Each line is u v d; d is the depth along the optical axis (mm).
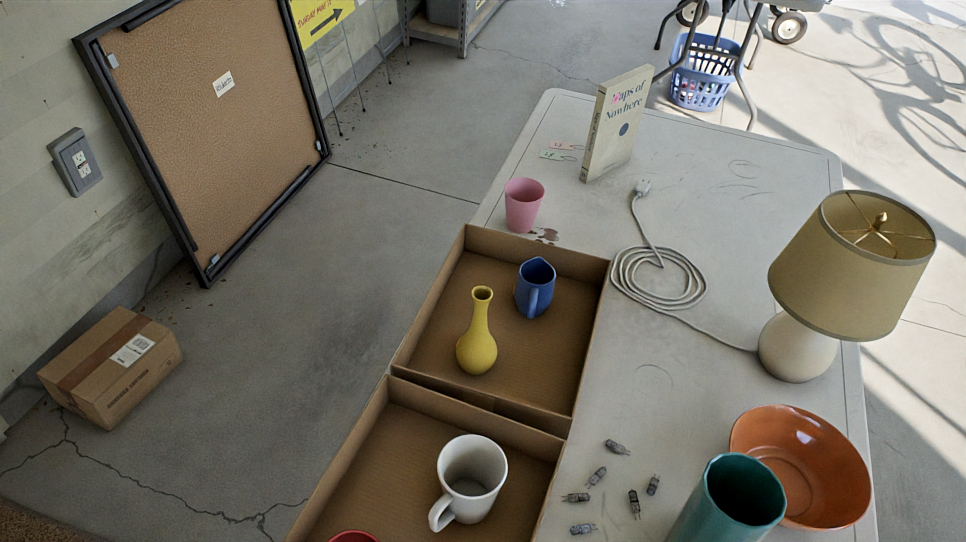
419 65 3290
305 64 2411
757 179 1483
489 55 3415
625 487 922
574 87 3229
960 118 3253
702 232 1336
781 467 954
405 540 844
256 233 2301
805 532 892
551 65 3379
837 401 1053
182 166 1954
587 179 1421
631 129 1424
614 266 1239
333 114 2916
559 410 1000
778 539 882
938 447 1869
